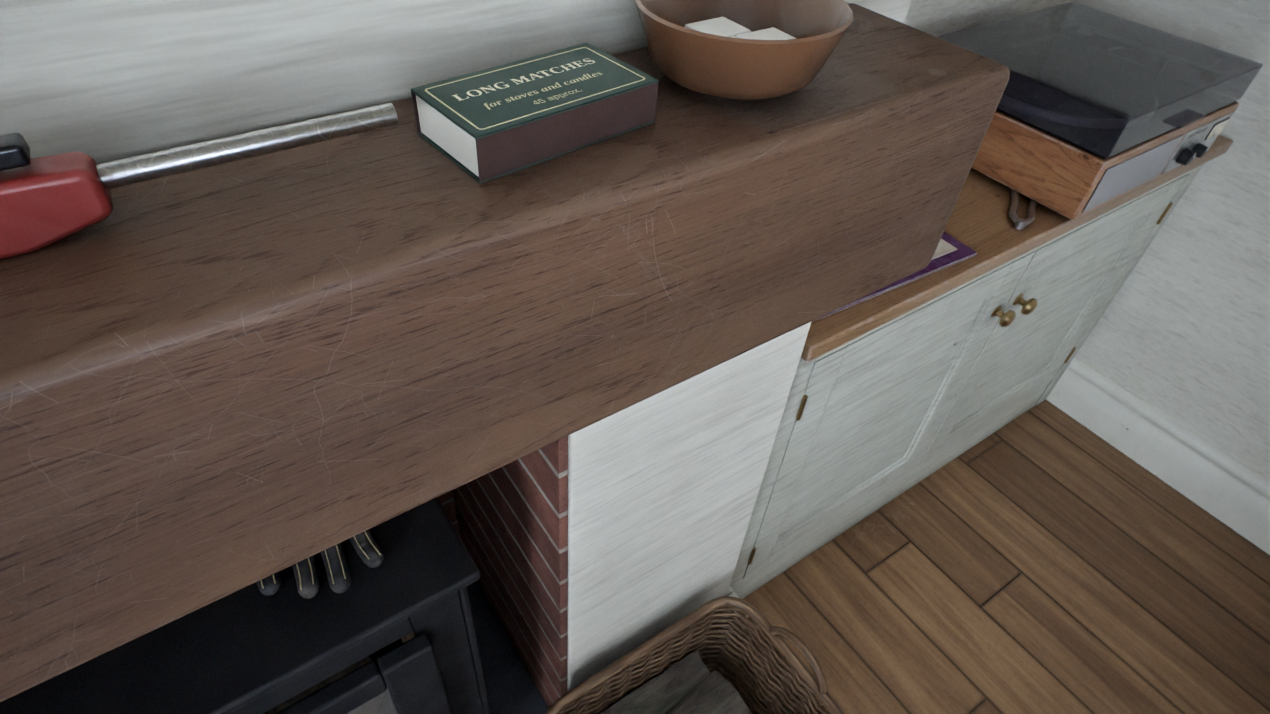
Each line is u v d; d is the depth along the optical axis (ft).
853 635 4.682
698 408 2.733
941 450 5.382
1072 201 3.670
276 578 2.320
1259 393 5.001
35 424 0.833
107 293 0.903
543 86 1.214
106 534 0.979
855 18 1.760
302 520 1.176
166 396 0.905
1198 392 5.324
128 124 1.137
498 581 4.156
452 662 2.781
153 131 1.162
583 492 2.627
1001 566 5.096
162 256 0.962
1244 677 4.589
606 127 1.237
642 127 1.292
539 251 1.112
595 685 3.525
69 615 1.026
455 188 1.116
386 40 1.281
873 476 4.895
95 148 1.131
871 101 1.414
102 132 1.124
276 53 1.194
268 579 2.310
